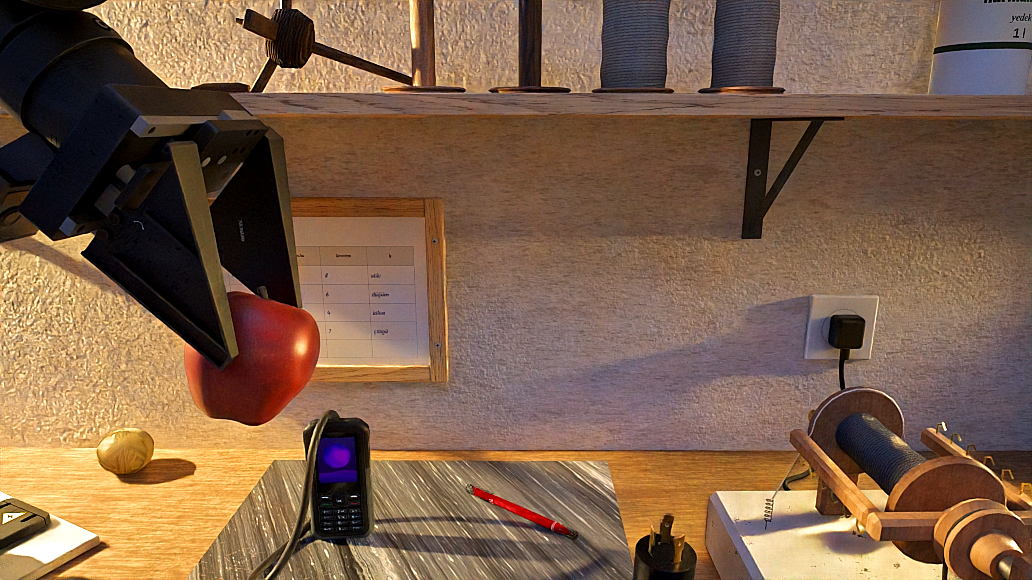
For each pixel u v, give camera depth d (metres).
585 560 0.632
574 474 0.787
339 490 0.646
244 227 0.355
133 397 0.835
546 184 0.767
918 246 0.785
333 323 0.797
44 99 0.281
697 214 0.776
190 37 0.728
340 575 0.610
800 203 0.772
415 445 0.850
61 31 0.281
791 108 0.538
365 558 0.634
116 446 0.761
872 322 0.799
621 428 0.844
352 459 0.640
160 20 0.724
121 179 0.278
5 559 0.615
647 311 0.805
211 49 0.731
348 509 0.651
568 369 0.824
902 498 0.425
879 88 0.740
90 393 0.833
